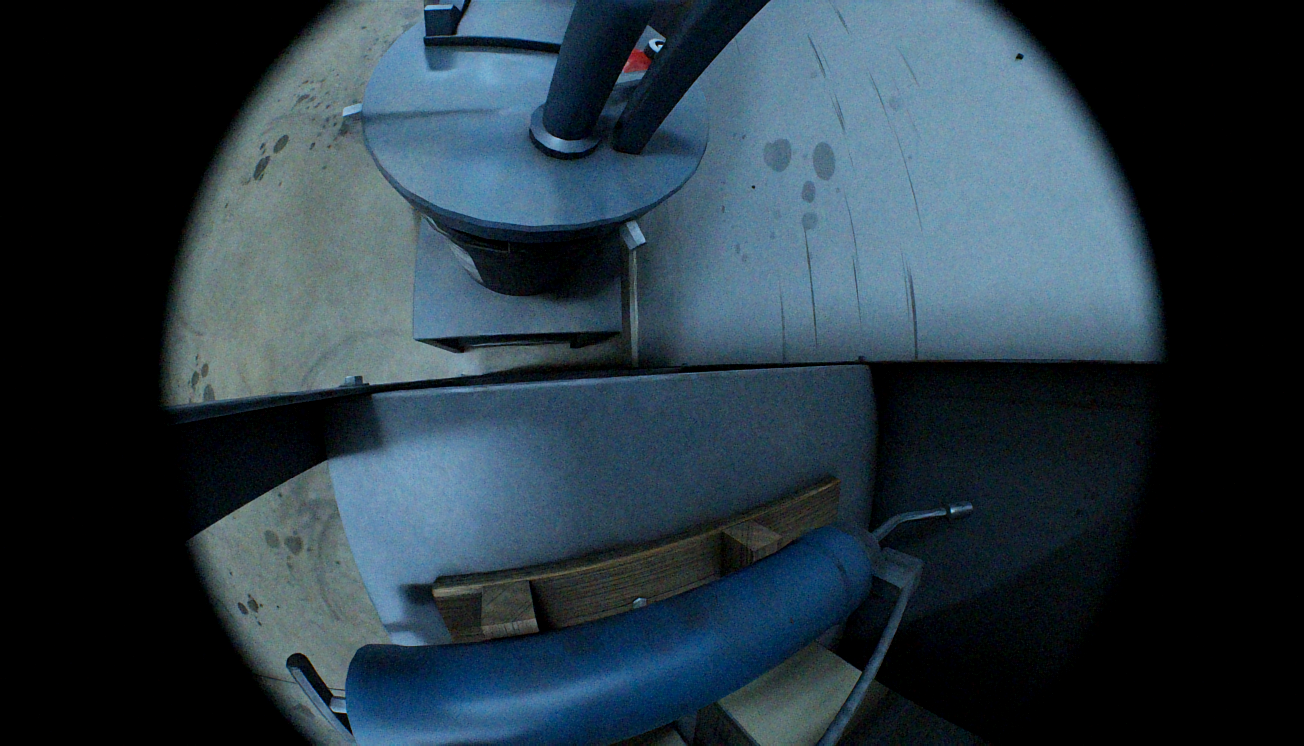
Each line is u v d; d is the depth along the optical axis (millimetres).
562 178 205
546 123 177
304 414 85
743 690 188
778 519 208
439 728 52
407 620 111
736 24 100
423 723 50
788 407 223
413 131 148
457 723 56
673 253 768
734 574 150
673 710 86
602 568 151
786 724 146
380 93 127
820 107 333
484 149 177
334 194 592
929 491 241
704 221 636
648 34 227
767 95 415
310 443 88
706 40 113
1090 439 102
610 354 1067
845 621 305
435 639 117
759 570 146
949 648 181
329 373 647
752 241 514
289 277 546
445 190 168
